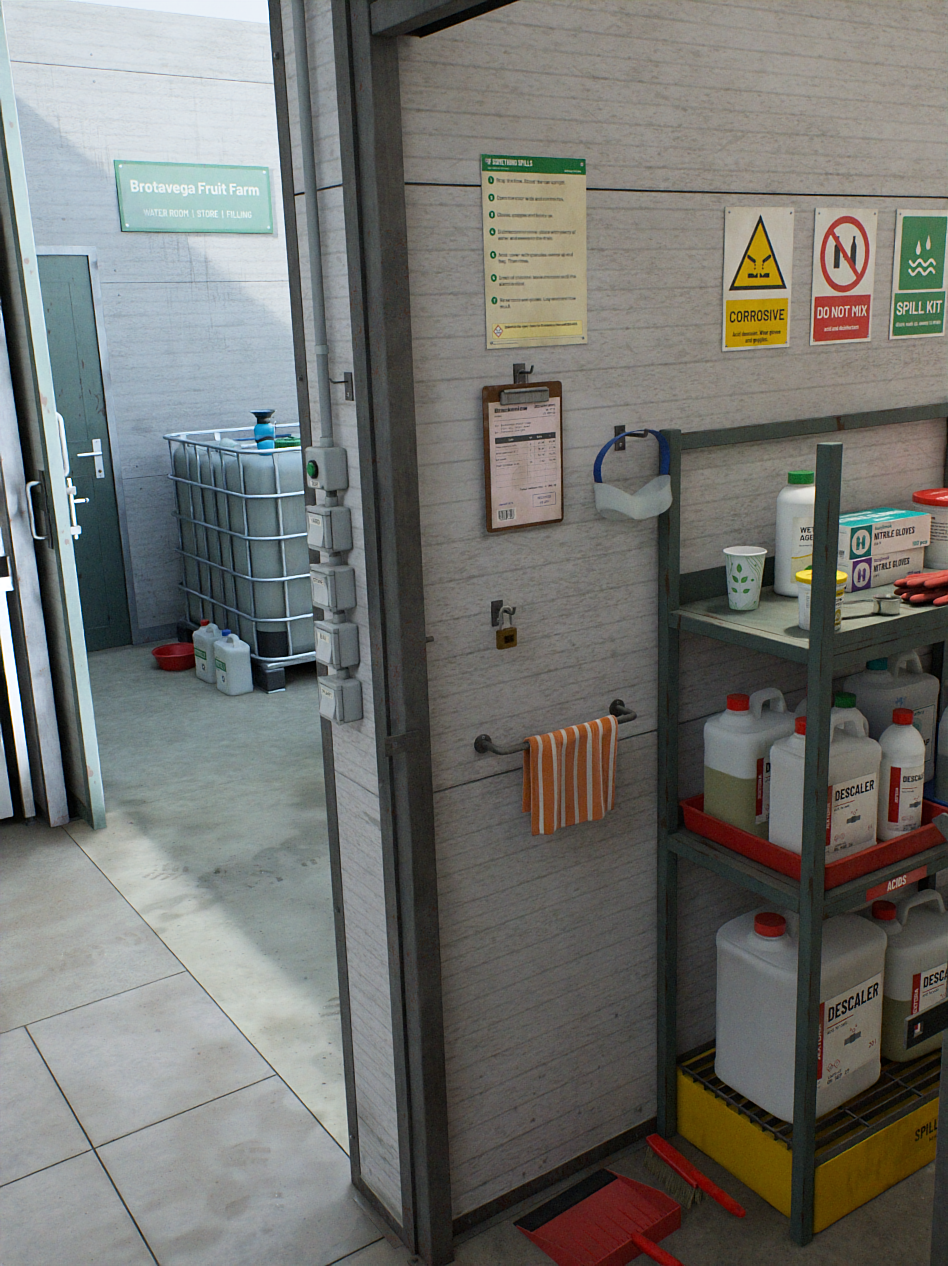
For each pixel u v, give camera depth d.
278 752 4.983
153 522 6.634
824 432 2.463
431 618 2.048
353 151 1.807
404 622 1.959
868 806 2.232
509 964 2.301
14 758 4.660
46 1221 2.442
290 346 6.879
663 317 2.202
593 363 2.134
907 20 2.398
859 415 2.509
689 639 2.400
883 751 2.314
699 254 2.220
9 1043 3.041
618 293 2.134
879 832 2.357
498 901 2.255
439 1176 2.237
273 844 4.116
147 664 6.328
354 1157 2.477
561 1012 2.403
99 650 6.630
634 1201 2.427
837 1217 2.360
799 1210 2.291
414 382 1.941
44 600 4.289
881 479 2.630
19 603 4.136
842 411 2.518
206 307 6.568
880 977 2.431
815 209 2.357
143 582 6.668
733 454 2.368
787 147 2.289
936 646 2.832
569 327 2.086
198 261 6.496
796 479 2.337
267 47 6.485
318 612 2.183
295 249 2.015
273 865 3.959
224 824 4.293
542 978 2.356
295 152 1.961
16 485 4.030
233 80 6.424
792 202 2.324
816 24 2.268
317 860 3.984
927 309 2.598
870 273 2.478
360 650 2.074
